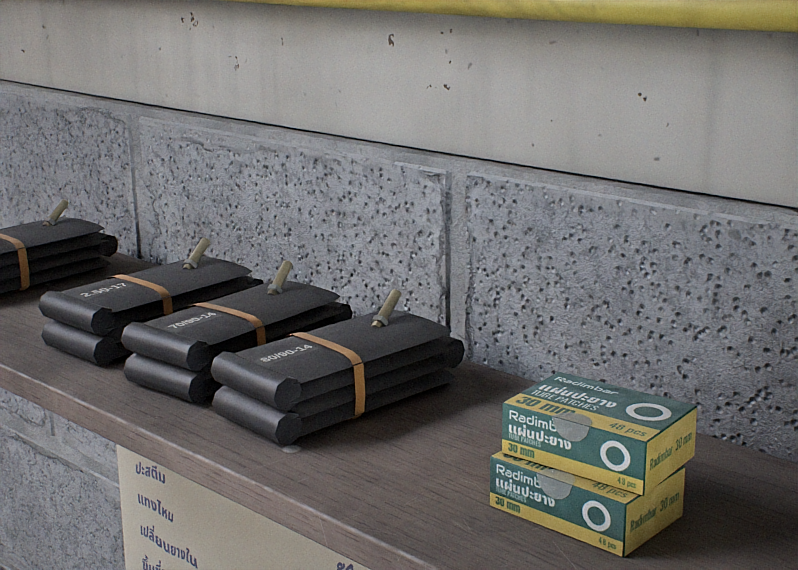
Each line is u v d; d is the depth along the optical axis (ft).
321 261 3.219
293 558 3.575
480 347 2.883
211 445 2.446
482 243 2.806
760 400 2.392
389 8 2.770
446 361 2.713
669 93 2.430
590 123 2.577
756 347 2.374
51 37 3.984
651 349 2.544
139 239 3.823
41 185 4.159
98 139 3.847
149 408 2.636
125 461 4.136
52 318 2.953
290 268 2.993
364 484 2.270
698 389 2.485
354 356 2.517
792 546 2.046
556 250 2.660
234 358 2.507
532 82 2.660
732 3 2.177
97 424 2.649
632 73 2.480
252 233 3.399
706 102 2.379
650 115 2.471
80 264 3.635
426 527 2.109
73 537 4.552
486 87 2.753
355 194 3.067
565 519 2.070
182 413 2.607
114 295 2.936
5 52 4.208
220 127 3.413
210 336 2.655
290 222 3.272
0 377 2.924
